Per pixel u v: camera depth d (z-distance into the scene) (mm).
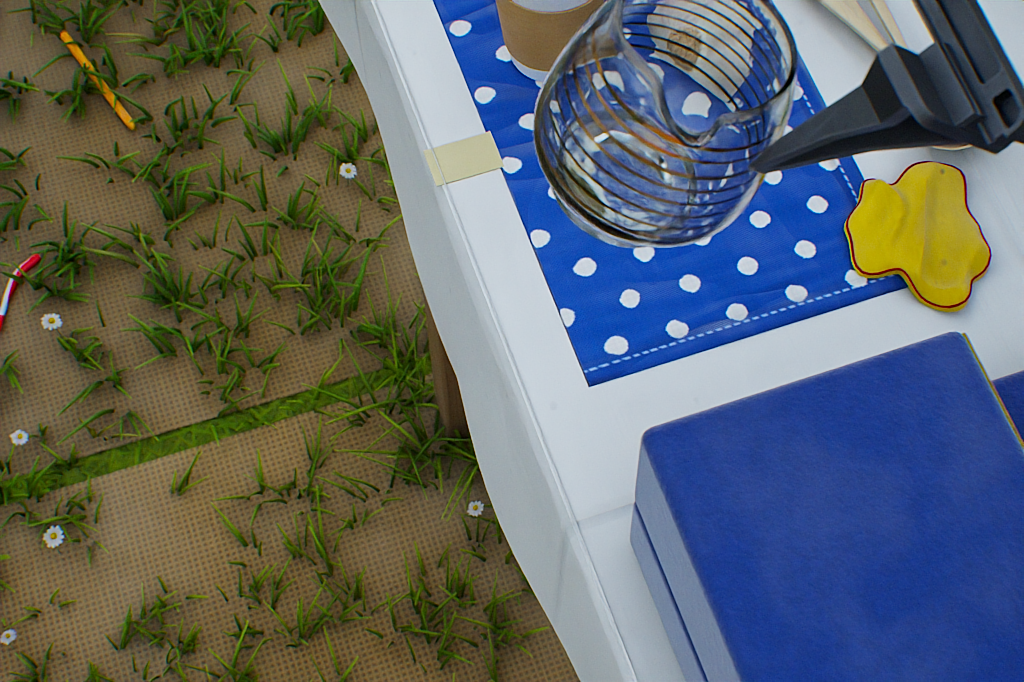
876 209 931
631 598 847
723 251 934
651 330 912
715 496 740
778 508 738
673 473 745
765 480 744
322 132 1864
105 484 1681
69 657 1601
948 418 756
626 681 832
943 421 756
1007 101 583
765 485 742
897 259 920
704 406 893
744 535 732
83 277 1785
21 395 1724
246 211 1820
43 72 1901
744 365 904
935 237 924
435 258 1026
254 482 1680
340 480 1681
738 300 920
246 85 1893
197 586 1632
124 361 1740
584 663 930
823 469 746
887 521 735
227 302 1770
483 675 1593
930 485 742
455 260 956
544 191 952
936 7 596
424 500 1672
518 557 1006
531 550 973
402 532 1657
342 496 1673
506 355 909
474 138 968
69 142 1860
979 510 737
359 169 1842
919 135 622
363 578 1635
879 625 714
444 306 1037
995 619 715
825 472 745
